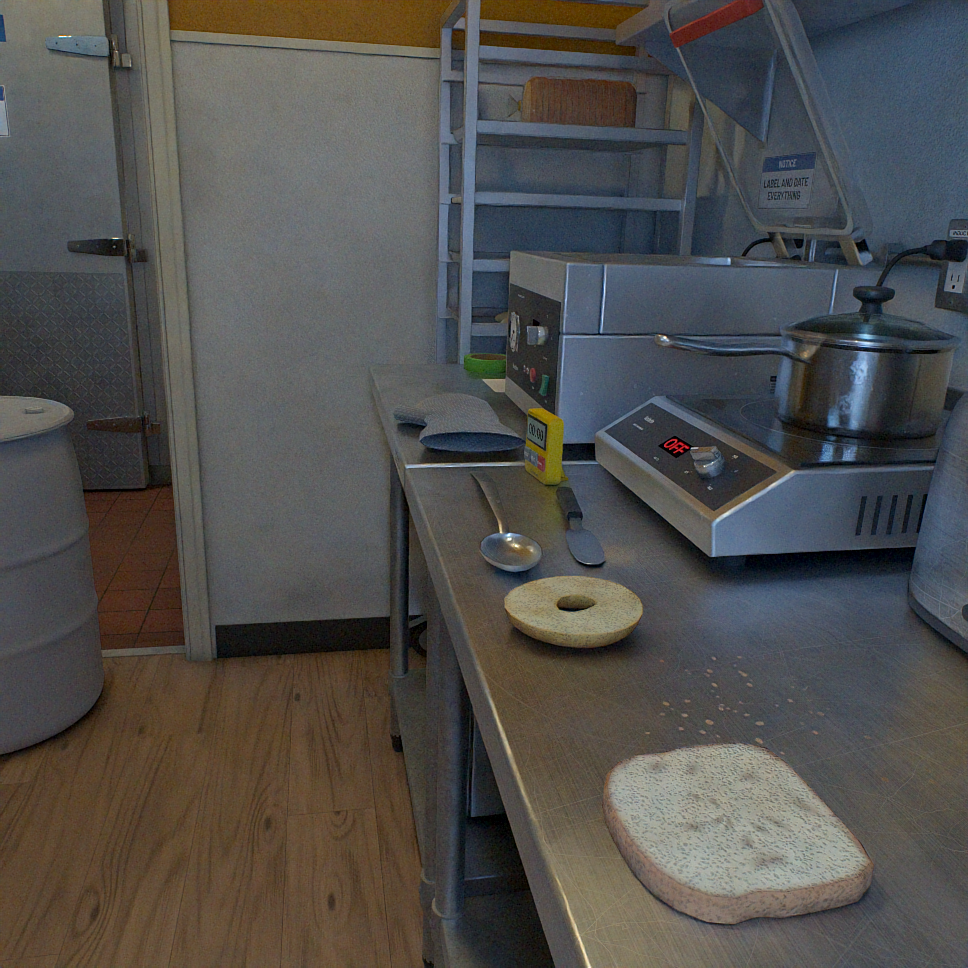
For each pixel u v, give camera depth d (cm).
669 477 87.9
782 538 79.0
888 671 62.6
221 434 222.6
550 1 206.4
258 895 158.3
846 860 41.9
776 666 62.8
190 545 228.8
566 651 63.9
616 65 175.7
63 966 142.3
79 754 196.8
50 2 317.6
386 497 235.8
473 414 126.4
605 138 179.6
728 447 86.9
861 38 140.8
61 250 342.7
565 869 42.6
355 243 214.6
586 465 112.0
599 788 48.7
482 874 137.5
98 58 325.6
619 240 226.5
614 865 42.9
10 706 190.4
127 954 145.0
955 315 121.6
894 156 133.6
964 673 62.7
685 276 111.6
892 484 79.6
